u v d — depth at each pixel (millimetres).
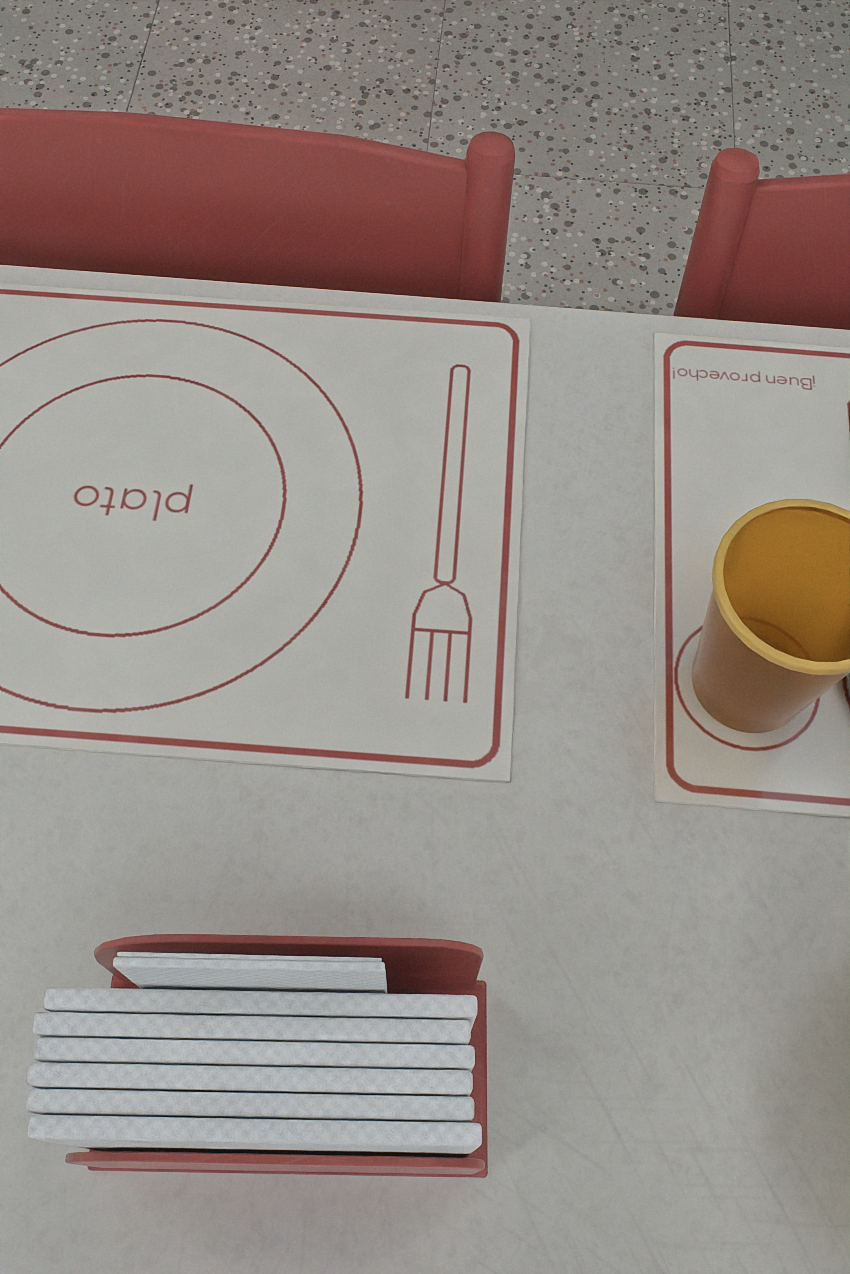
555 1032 460
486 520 563
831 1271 425
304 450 579
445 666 528
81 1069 332
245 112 1530
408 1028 339
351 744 510
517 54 1589
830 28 1625
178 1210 430
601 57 1589
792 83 1573
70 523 558
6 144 610
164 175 618
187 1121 327
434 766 506
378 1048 337
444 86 1559
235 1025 339
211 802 500
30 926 475
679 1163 440
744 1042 460
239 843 492
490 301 662
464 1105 331
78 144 607
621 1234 429
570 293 1401
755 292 651
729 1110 449
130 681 522
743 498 571
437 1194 434
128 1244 425
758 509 455
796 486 574
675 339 614
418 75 1567
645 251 1433
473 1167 366
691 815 501
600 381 604
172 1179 435
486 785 505
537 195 1472
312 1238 427
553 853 492
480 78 1567
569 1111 447
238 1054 335
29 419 585
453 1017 342
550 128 1526
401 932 477
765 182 599
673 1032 461
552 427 590
